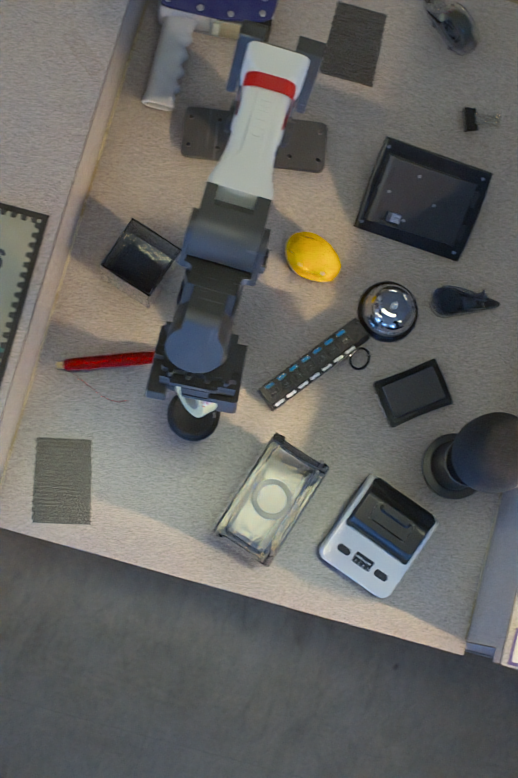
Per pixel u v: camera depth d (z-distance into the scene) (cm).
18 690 257.7
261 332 178.3
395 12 186.5
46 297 166.1
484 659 267.2
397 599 175.1
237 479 175.2
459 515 177.4
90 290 176.9
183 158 180.6
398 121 184.3
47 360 175.0
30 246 158.3
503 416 154.1
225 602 263.9
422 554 176.2
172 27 178.7
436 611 175.3
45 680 258.4
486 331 181.3
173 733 259.4
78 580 261.7
